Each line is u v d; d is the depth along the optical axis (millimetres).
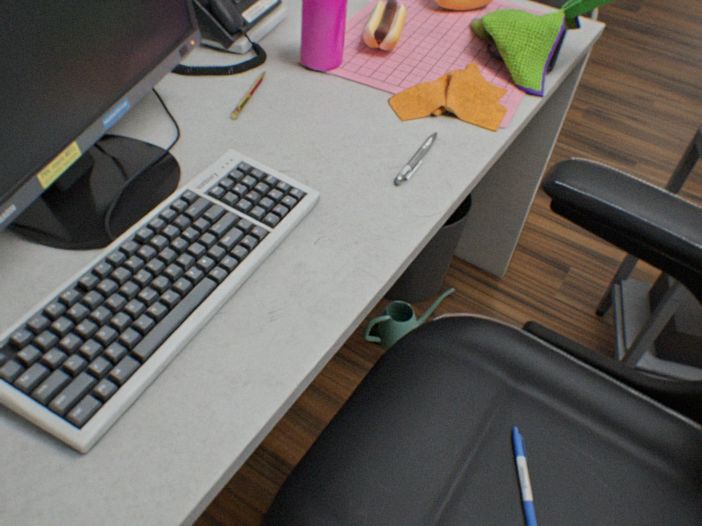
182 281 611
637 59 2823
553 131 1384
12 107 553
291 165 806
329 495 684
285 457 1285
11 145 556
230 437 523
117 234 670
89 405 508
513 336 838
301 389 582
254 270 657
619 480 722
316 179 790
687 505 708
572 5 993
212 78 948
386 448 724
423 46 1085
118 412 518
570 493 706
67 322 557
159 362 551
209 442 519
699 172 2196
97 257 619
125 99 699
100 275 603
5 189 555
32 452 499
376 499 677
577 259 1807
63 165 617
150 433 520
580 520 684
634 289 1522
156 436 518
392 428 744
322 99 932
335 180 792
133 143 790
